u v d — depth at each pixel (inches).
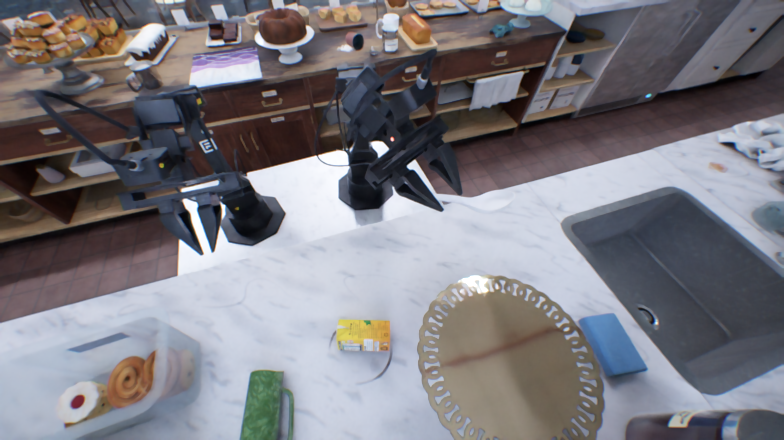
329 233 37.60
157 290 25.77
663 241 35.13
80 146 55.31
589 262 27.27
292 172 44.06
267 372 19.92
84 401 18.97
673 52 86.41
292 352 22.78
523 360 18.51
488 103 75.12
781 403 20.78
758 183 33.25
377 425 20.05
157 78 52.76
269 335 23.53
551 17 72.55
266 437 17.88
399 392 21.19
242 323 24.09
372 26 69.37
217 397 21.02
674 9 73.88
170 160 13.70
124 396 18.92
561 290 25.75
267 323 24.09
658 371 21.99
